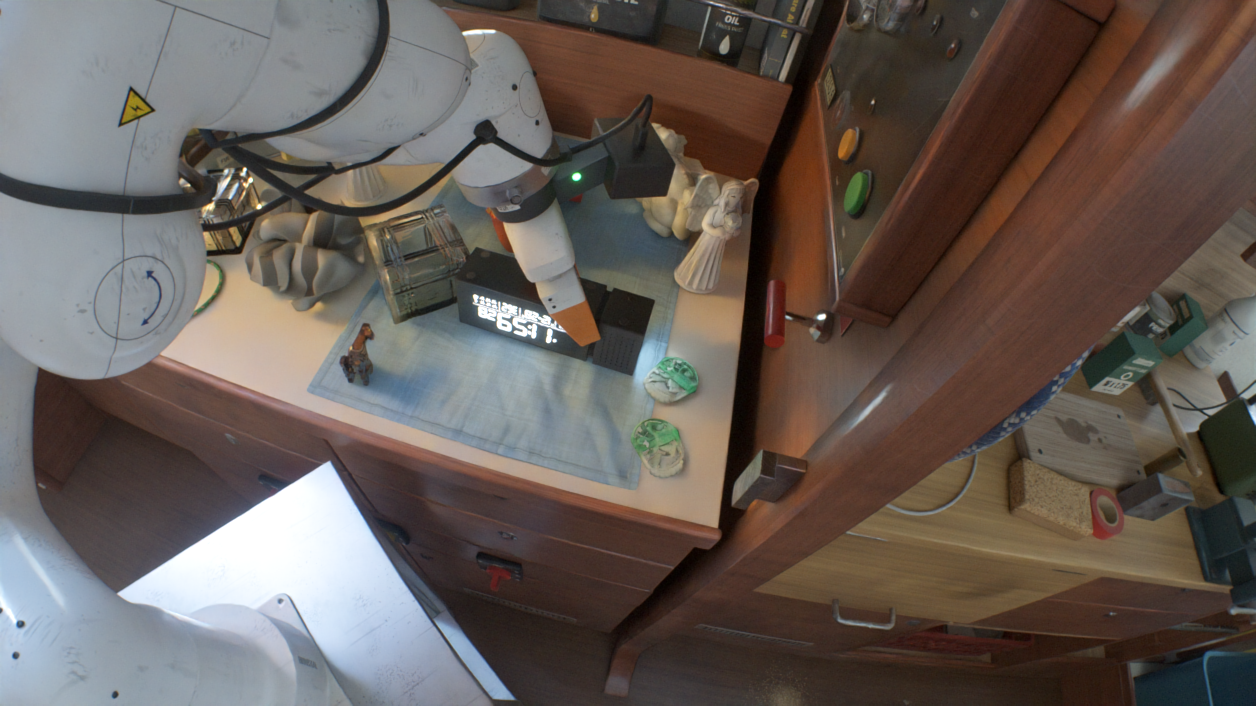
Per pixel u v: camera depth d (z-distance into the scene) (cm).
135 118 11.0
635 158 37.3
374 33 17.7
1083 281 16.6
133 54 9.9
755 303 73.6
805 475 35.7
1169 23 11.4
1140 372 62.5
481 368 52.6
